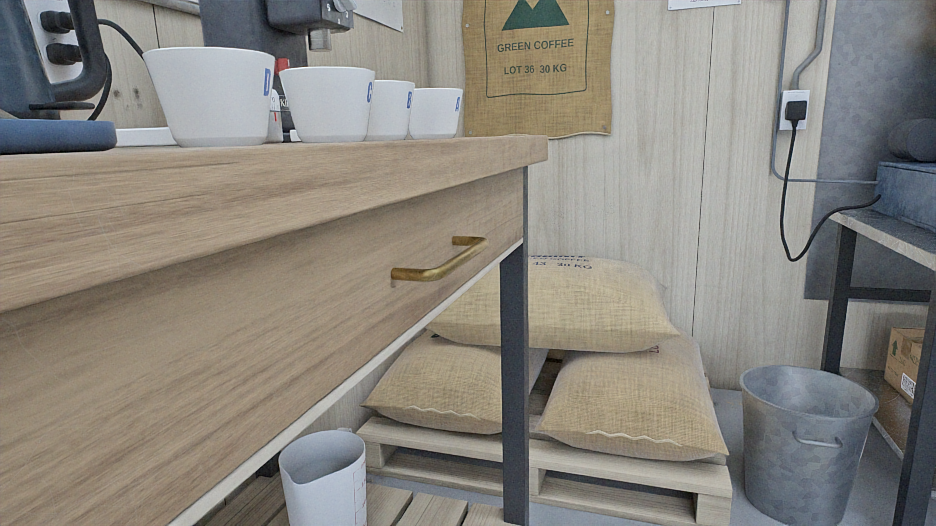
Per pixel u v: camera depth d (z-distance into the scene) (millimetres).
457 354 1544
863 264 1753
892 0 1584
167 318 229
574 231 2015
